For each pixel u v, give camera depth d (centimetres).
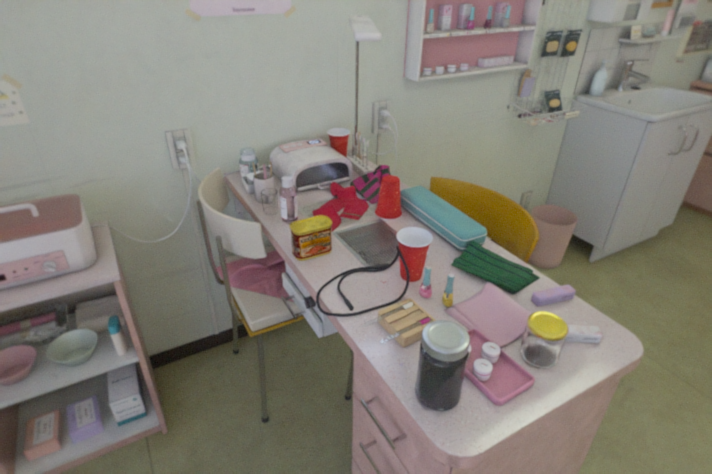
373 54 162.5
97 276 117.5
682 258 248.3
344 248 115.9
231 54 138.6
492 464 79.8
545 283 104.8
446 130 196.6
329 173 152.1
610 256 248.7
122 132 133.5
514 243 125.2
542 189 252.2
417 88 178.8
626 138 210.8
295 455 146.9
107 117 129.9
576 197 241.2
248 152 146.5
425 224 125.5
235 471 142.1
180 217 154.3
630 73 229.4
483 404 76.1
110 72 125.3
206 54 135.2
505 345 87.2
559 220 241.1
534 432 83.0
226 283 130.1
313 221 111.4
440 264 110.6
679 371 180.1
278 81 149.7
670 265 242.4
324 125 165.7
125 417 147.2
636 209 229.9
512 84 203.7
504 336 89.0
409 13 160.7
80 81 122.9
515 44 192.6
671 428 158.2
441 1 165.5
